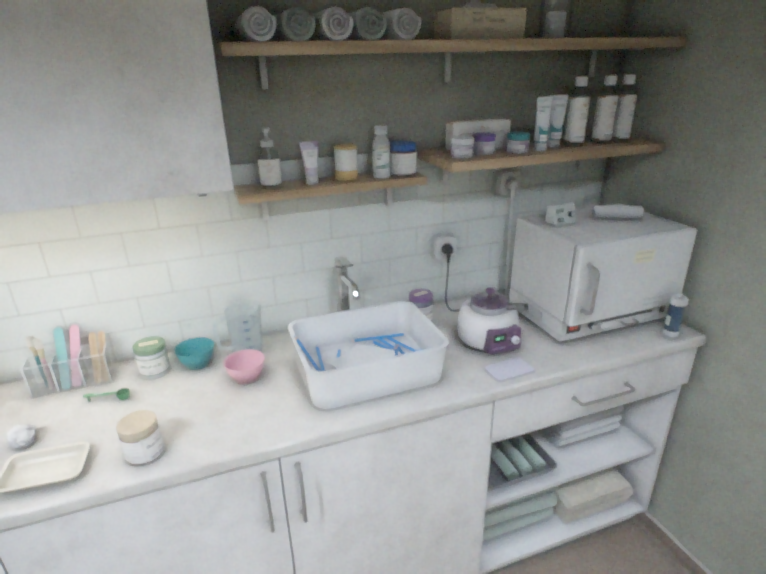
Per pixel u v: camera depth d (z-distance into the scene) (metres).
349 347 1.565
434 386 1.411
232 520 1.259
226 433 1.251
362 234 1.678
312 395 1.312
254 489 1.245
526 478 1.723
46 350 1.471
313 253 1.644
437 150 1.608
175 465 1.156
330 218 1.618
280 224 1.568
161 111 1.064
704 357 1.658
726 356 1.584
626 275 1.532
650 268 1.557
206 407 1.345
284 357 1.561
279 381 1.447
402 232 1.728
